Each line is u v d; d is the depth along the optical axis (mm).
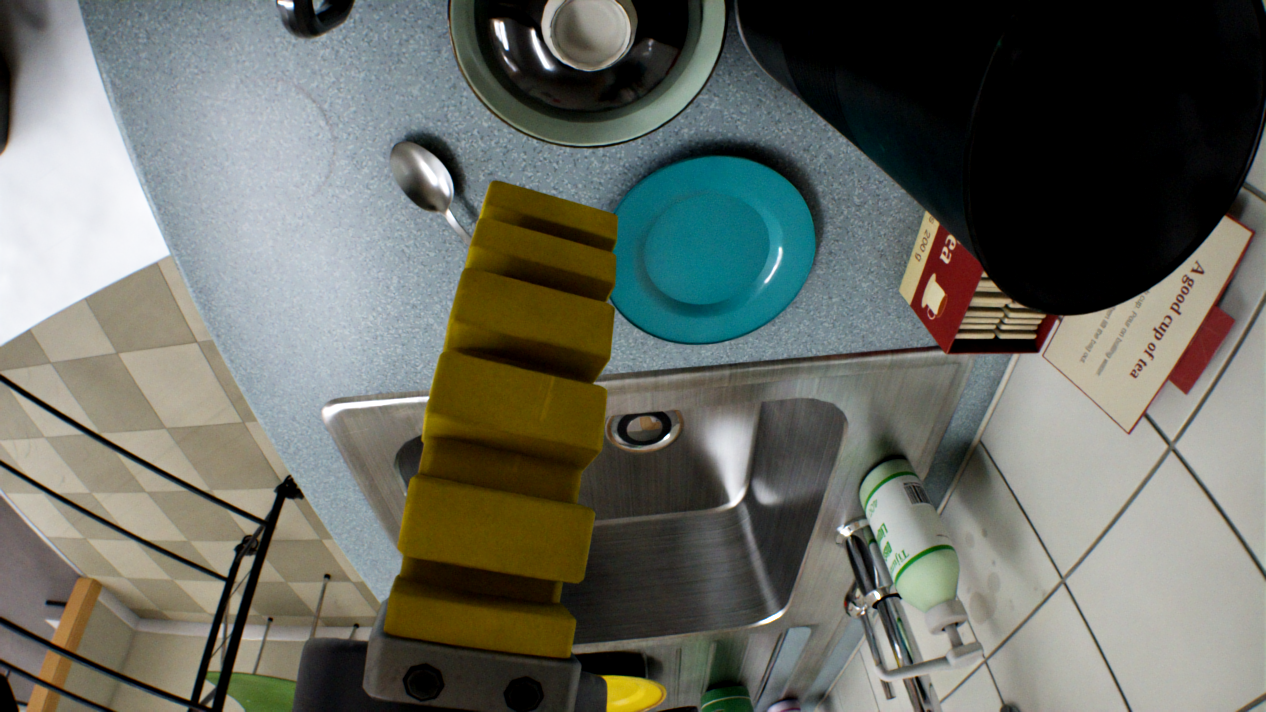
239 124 256
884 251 355
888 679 379
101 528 1821
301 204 291
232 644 1247
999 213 177
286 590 2168
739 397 421
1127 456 316
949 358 418
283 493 1638
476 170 295
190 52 226
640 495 760
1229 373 235
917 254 351
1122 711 301
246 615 1327
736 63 273
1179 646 261
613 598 712
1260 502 214
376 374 374
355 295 333
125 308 1244
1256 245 209
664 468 730
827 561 596
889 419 457
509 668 66
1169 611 273
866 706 759
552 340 82
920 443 483
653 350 387
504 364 77
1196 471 259
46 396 1377
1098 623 336
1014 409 438
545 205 97
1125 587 313
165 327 1302
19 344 1241
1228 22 95
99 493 1688
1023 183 182
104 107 305
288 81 247
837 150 308
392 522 473
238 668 2203
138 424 1501
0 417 1397
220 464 1650
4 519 1744
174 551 1944
